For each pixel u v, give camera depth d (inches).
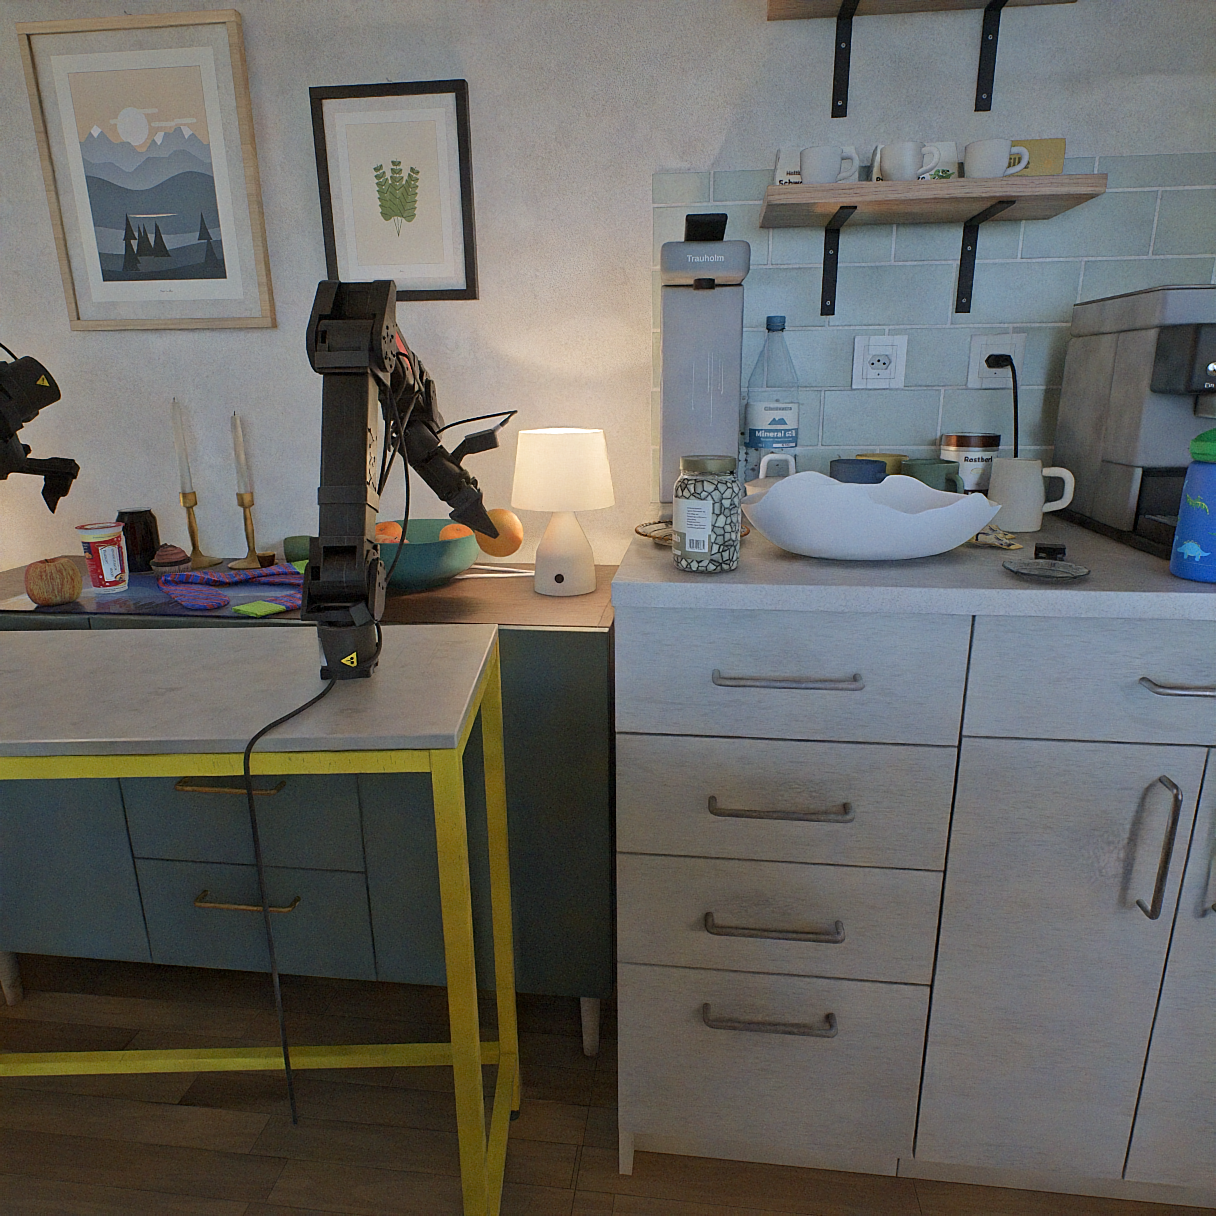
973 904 38.91
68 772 29.64
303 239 57.36
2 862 54.19
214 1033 57.27
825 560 39.77
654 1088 43.99
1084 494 47.59
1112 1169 41.92
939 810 37.85
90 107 56.05
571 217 54.92
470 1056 33.30
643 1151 48.25
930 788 37.62
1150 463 41.97
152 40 54.43
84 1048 56.07
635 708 38.30
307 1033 57.19
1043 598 33.98
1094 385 46.66
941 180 44.88
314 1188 46.19
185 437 62.25
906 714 36.82
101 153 56.80
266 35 54.17
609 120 53.10
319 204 56.61
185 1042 56.51
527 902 50.18
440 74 53.56
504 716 47.03
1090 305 47.39
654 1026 42.93
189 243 57.78
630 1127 44.89
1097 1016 39.71
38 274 60.25
